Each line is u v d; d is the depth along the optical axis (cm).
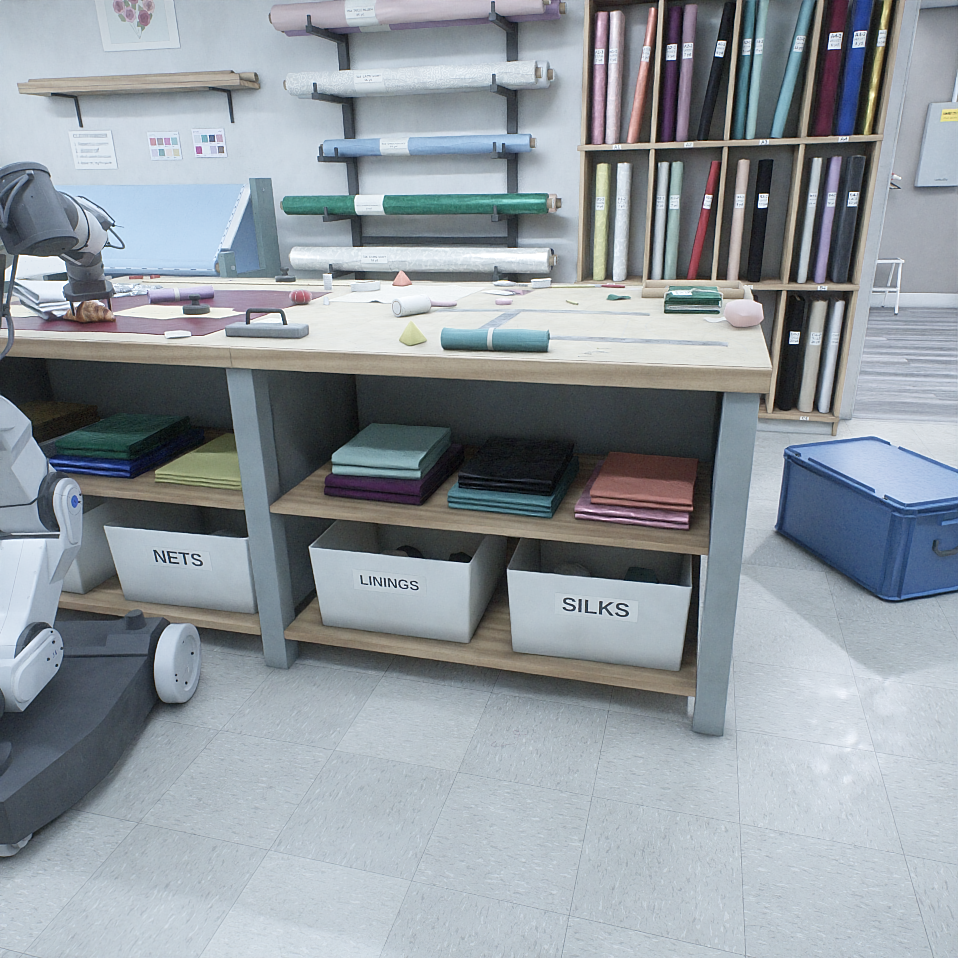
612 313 219.8
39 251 152.1
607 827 165.8
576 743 190.0
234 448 235.7
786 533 293.3
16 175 148.1
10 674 165.1
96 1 456.7
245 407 194.2
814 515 277.8
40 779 160.5
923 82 693.9
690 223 412.6
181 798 176.0
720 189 376.4
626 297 245.4
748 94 385.9
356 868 157.3
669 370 161.7
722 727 190.4
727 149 369.9
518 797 174.1
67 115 486.4
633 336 189.9
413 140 420.8
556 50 403.6
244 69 448.3
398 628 211.8
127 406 274.5
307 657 226.0
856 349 414.0
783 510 293.6
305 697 208.7
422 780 179.4
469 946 141.2
